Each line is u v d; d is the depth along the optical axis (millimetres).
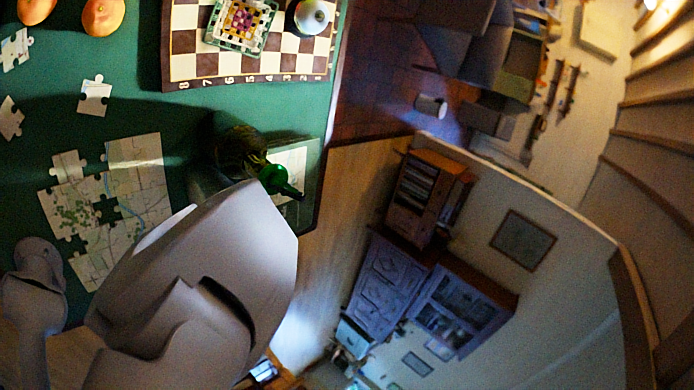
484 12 911
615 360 799
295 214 568
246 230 124
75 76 168
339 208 2151
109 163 258
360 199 2339
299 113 485
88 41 159
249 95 387
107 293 75
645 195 1084
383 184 2532
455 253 2505
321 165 613
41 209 184
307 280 2399
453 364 2824
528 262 1886
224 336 96
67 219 225
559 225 1611
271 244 141
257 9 294
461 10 985
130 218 318
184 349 71
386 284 2690
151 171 318
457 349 2442
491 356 2344
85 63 171
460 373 2755
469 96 3265
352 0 411
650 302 579
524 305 1970
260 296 122
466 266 2346
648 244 849
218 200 116
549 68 2878
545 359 1776
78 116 195
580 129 2785
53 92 150
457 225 2415
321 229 2112
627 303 732
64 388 636
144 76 247
